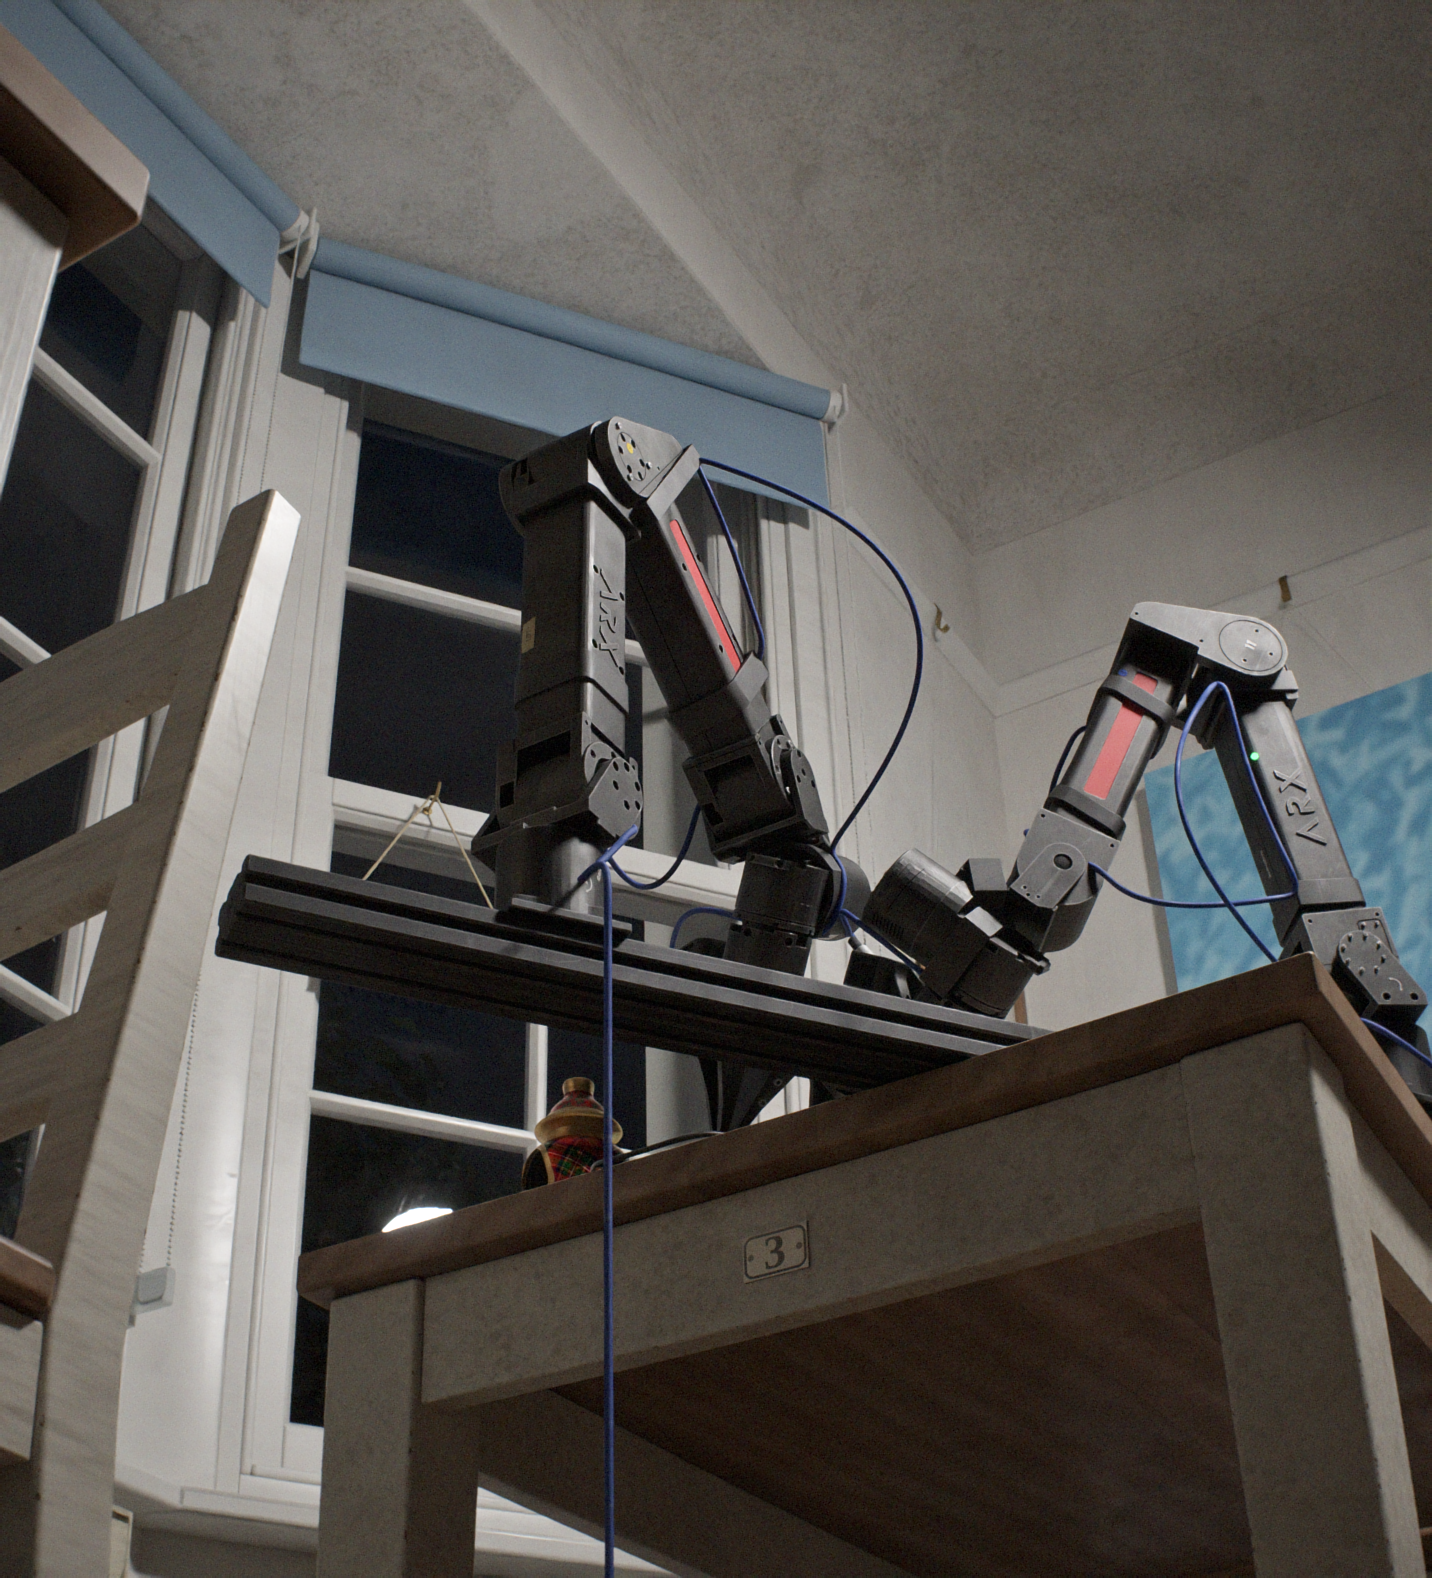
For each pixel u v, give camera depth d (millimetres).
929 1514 1876
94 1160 841
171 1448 2058
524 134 2870
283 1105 2354
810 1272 1294
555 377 3046
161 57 2746
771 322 3297
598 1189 1378
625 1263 1368
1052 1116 1262
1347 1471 1056
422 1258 1427
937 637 3452
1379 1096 1279
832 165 3290
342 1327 1453
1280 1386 1099
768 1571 1794
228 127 2842
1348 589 3355
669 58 3102
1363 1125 1292
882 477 3512
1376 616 3303
